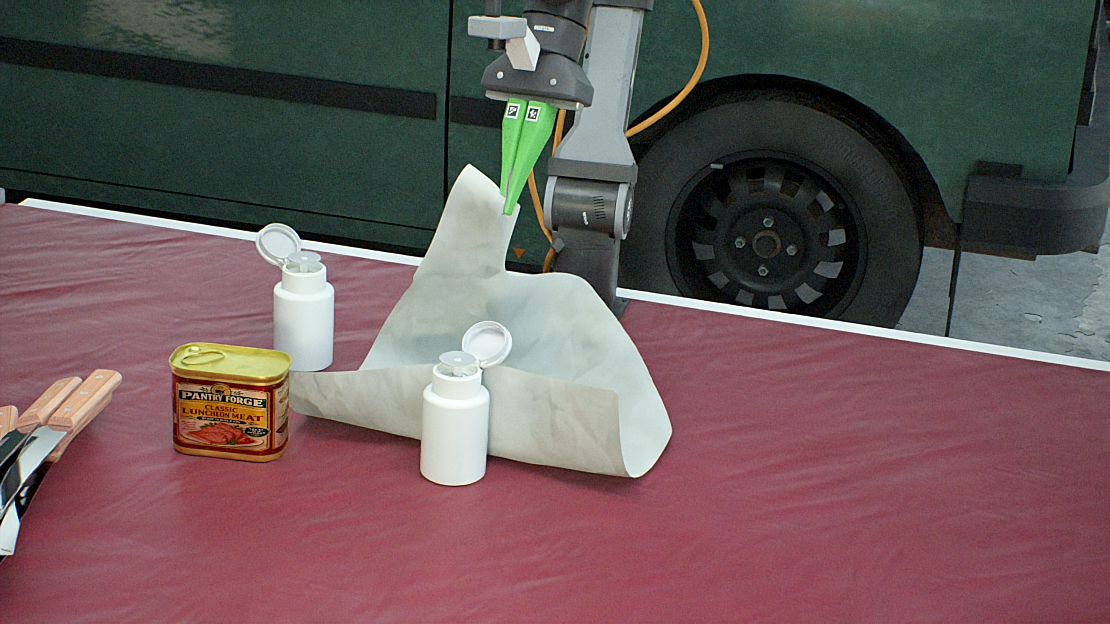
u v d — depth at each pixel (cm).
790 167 384.6
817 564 165.3
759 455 182.8
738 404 192.5
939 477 181.0
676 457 181.5
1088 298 453.5
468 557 162.9
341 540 164.2
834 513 173.5
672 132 382.8
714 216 388.3
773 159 385.1
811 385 197.5
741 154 382.2
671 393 193.9
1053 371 204.2
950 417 192.7
